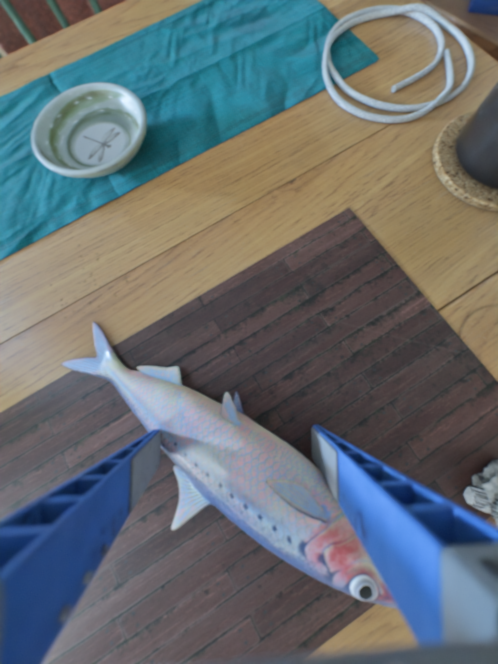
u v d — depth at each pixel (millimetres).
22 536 59
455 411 151
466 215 183
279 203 193
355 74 220
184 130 213
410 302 168
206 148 207
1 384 169
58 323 178
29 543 59
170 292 179
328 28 234
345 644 129
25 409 164
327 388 158
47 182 207
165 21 247
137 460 107
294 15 239
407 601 64
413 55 222
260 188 197
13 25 409
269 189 196
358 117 209
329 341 165
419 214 185
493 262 173
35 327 178
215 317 172
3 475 155
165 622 134
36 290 185
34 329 177
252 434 129
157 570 139
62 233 195
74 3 429
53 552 59
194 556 140
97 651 132
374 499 80
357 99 211
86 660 131
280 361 163
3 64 244
